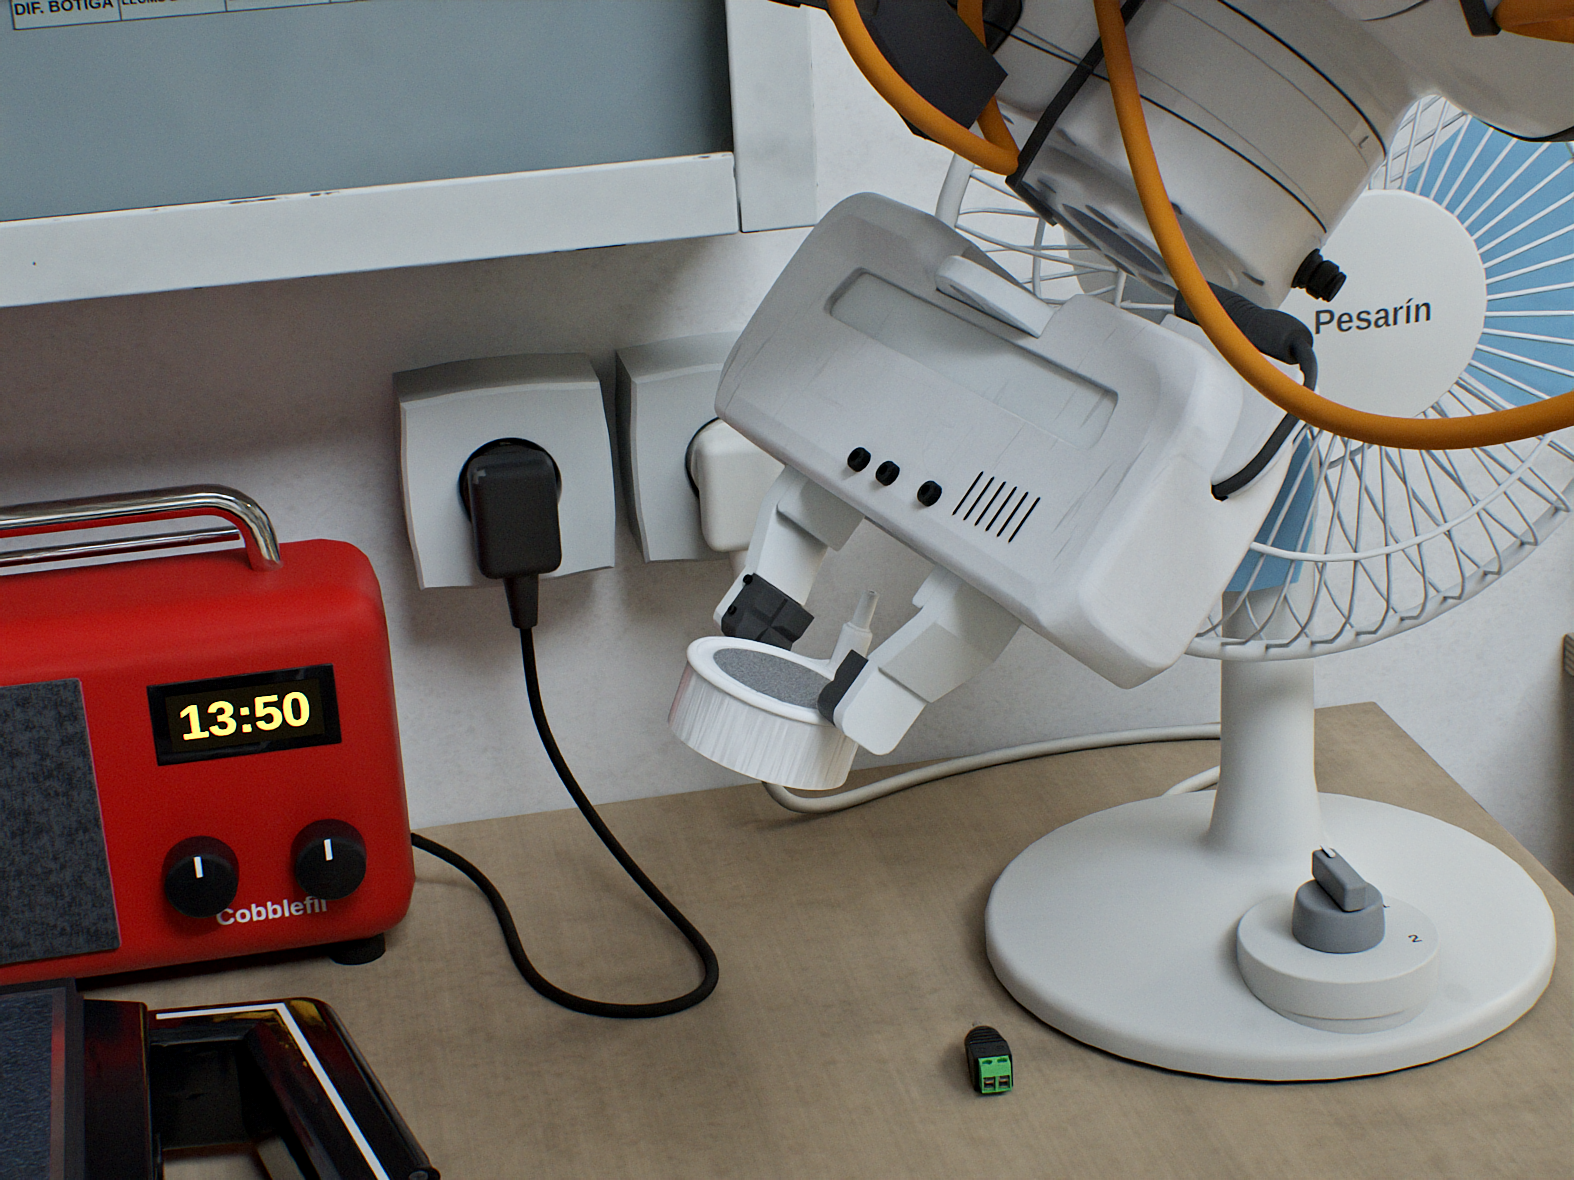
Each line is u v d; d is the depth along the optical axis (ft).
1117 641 2.059
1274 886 3.362
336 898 3.421
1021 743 4.076
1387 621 3.227
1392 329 2.941
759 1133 3.145
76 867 3.390
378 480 3.752
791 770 2.281
